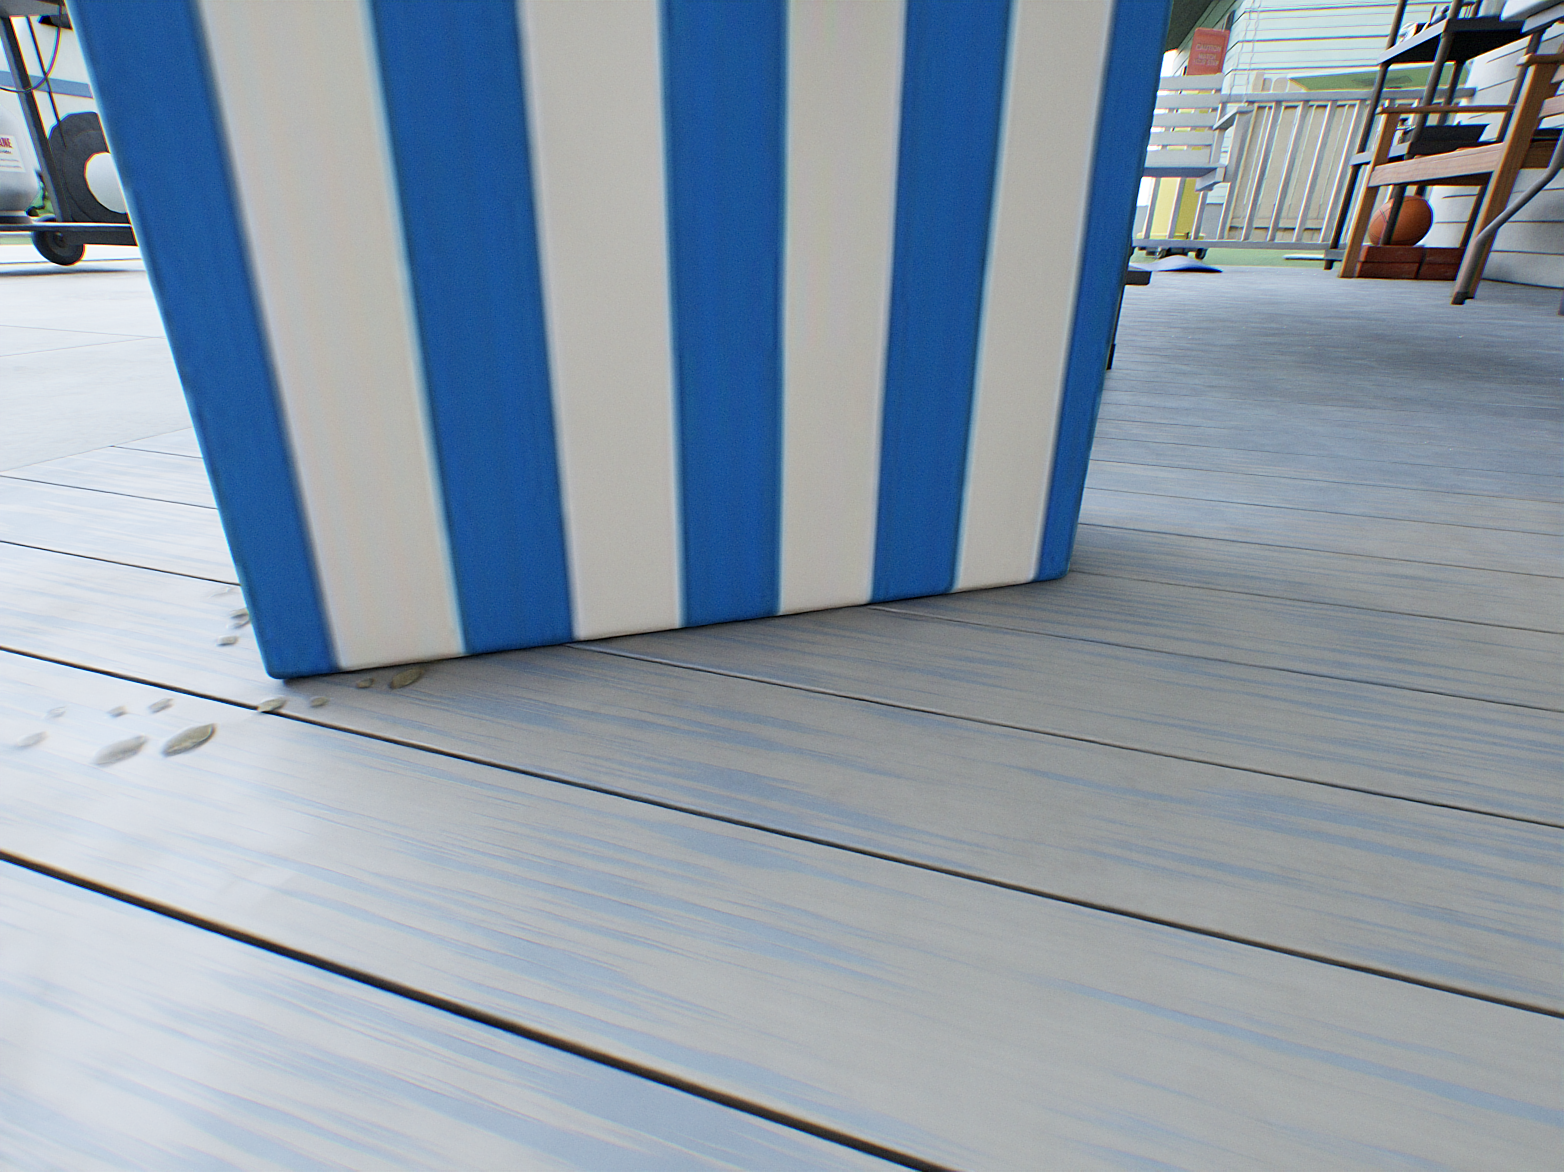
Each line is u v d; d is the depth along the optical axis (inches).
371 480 12.79
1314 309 82.33
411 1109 7.15
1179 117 160.52
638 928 9.03
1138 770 11.82
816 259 13.70
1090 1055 7.73
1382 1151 6.96
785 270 13.61
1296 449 29.37
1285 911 9.41
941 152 13.74
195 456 26.07
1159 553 19.73
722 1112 7.18
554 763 11.73
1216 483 25.26
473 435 12.99
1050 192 14.61
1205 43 198.30
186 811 10.65
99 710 12.76
